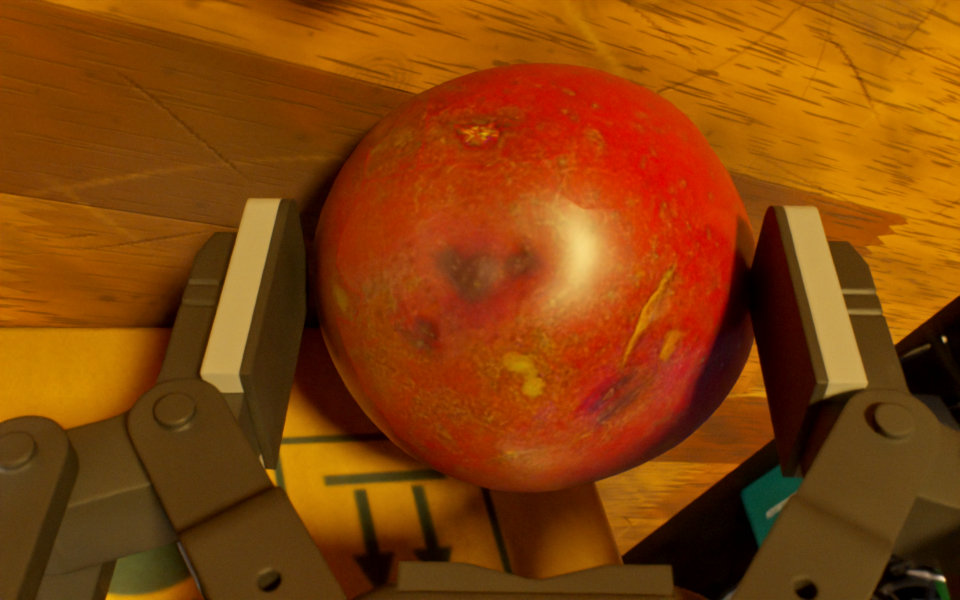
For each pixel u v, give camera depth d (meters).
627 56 0.196
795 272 0.150
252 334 0.141
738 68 0.207
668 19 0.191
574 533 0.228
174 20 0.163
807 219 0.158
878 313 0.151
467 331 0.151
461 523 0.219
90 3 0.156
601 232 0.150
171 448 0.127
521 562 0.219
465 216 0.150
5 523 0.120
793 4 0.196
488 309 0.150
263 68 0.175
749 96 0.214
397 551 0.209
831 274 0.150
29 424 0.129
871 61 0.216
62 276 0.203
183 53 0.168
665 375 0.161
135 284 0.211
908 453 0.127
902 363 2.472
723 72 0.206
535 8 0.180
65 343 0.211
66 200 0.187
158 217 0.197
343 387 0.229
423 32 0.178
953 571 0.137
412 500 0.218
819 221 0.157
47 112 0.170
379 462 0.220
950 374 1.861
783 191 0.246
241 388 0.139
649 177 0.155
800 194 0.248
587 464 0.166
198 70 0.172
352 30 0.173
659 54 0.197
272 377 0.149
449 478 0.224
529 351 0.150
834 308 0.145
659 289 0.154
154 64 0.168
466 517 0.220
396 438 0.167
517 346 0.150
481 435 0.157
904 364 2.479
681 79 0.205
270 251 0.152
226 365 0.137
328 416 0.223
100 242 0.198
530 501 0.229
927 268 0.296
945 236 0.284
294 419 0.219
